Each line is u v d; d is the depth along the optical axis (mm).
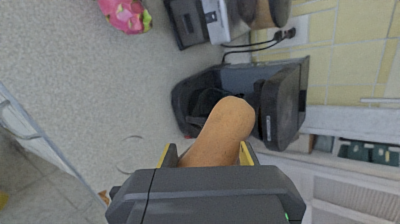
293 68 448
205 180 117
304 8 547
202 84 609
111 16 369
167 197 108
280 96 403
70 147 397
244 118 196
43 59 346
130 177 125
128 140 490
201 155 183
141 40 475
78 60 384
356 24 509
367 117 596
